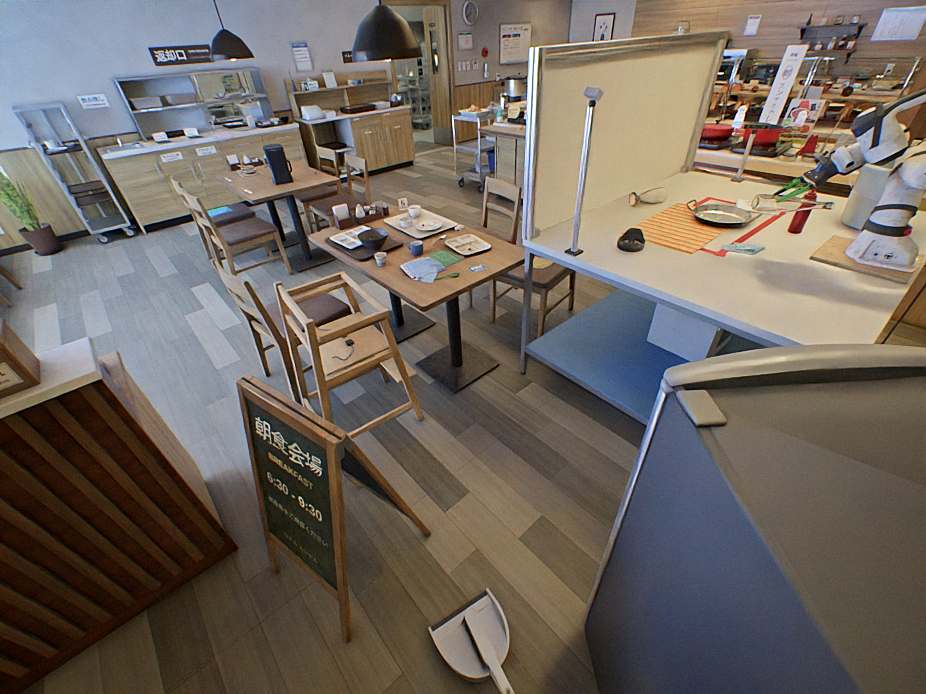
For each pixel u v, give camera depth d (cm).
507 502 180.0
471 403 229.2
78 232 464.8
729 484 54.3
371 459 201.8
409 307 310.3
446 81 693.6
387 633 142.5
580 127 186.3
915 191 145.8
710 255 171.9
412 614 146.8
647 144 228.6
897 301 138.4
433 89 724.9
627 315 251.2
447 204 500.4
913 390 66.0
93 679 135.9
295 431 112.5
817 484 53.6
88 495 119.8
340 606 133.3
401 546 166.6
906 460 55.8
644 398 194.9
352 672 134.1
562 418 217.3
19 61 386.0
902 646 39.6
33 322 322.1
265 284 355.1
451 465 196.8
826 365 67.2
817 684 41.6
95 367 104.1
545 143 176.3
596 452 198.9
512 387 238.0
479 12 670.4
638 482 83.9
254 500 186.7
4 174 400.1
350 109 552.8
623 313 253.2
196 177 473.2
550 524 171.1
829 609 42.3
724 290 149.2
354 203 380.8
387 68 612.2
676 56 209.7
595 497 179.9
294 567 161.9
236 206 389.5
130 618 149.3
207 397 243.3
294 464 119.7
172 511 141.8
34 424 105.1
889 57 526.2
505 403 228.0
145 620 149.3
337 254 224.9
